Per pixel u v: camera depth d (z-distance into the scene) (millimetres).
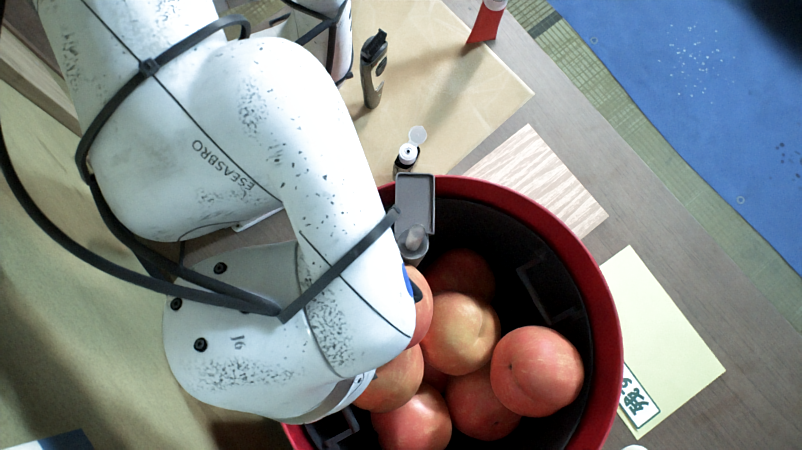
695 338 791
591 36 1668
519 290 686
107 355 457
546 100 852
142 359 520
